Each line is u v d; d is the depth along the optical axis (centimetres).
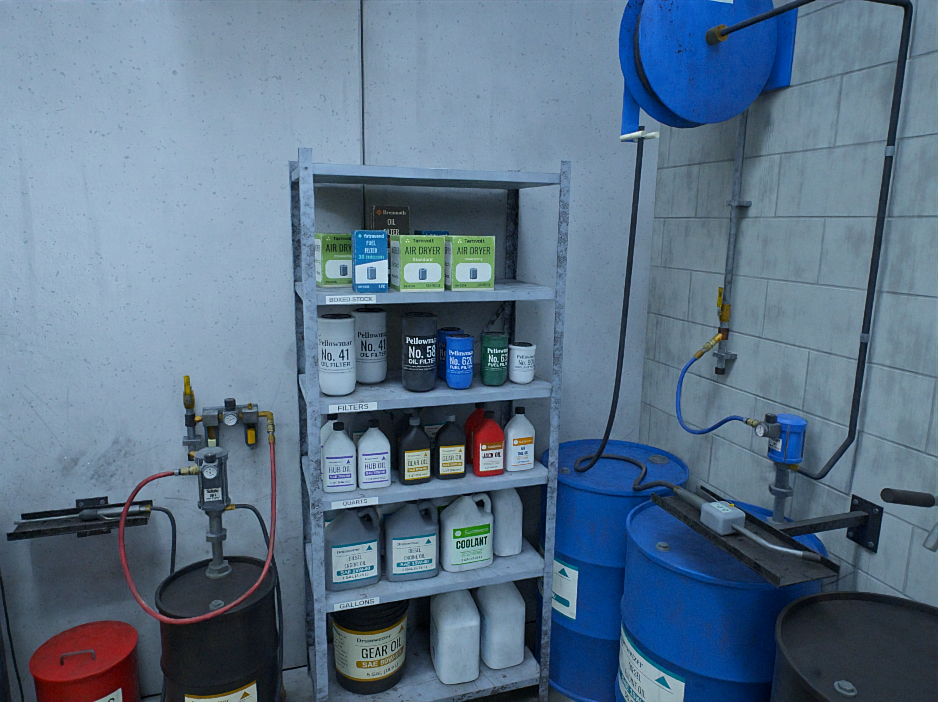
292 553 257.6
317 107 229.7
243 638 194.5
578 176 266.2
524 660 257.8
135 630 225.4
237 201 227.1
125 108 211.3
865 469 189.1
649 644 190.9
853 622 158.4
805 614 161.4
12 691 233.9
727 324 234.6
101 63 206.9
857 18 184.6
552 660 257.6
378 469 218.4
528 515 289.1
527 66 250.9
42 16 199.8
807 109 202.3
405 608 241.0
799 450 197.7
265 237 232.3
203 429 237.9
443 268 209.0
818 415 203.9
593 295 278.8
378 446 216.9
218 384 236.6
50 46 201.8
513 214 257.6
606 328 283.8
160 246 222.1
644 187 276.8
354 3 227.2
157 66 211.9
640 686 196.4
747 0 199.4
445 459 225.8
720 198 240.8
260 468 247.2
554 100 256.9
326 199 236.5
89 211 213.5
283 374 243.3
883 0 162.5
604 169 269.3
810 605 165.3
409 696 237.2
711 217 246.0
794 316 210.9
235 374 237.8
